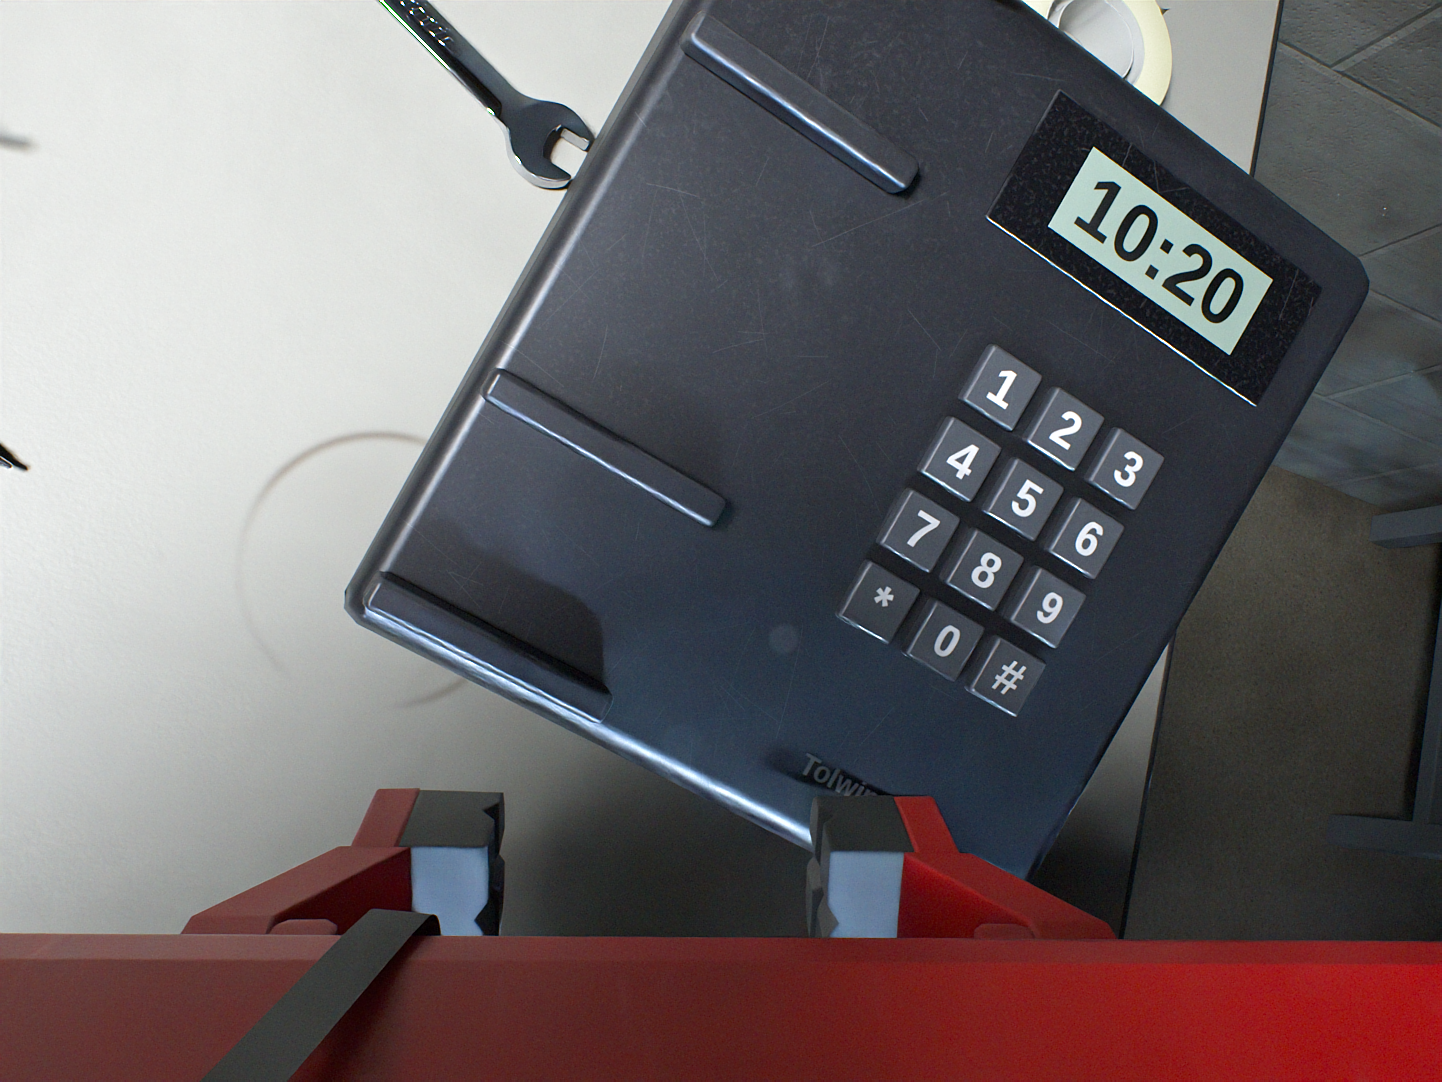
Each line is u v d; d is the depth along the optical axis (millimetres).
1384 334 1222
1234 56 436
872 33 306
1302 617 1613
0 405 292
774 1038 99
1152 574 345
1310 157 979
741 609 319
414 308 328
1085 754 348
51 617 291
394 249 327
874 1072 96
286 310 316
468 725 322
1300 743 1593
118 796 293
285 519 311
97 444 298
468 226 335
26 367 294
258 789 303
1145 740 396
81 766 290
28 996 99
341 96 326
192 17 315
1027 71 316
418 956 107
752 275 307
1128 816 391
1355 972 111
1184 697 1536
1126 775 392
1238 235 336
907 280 317
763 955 109
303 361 316
